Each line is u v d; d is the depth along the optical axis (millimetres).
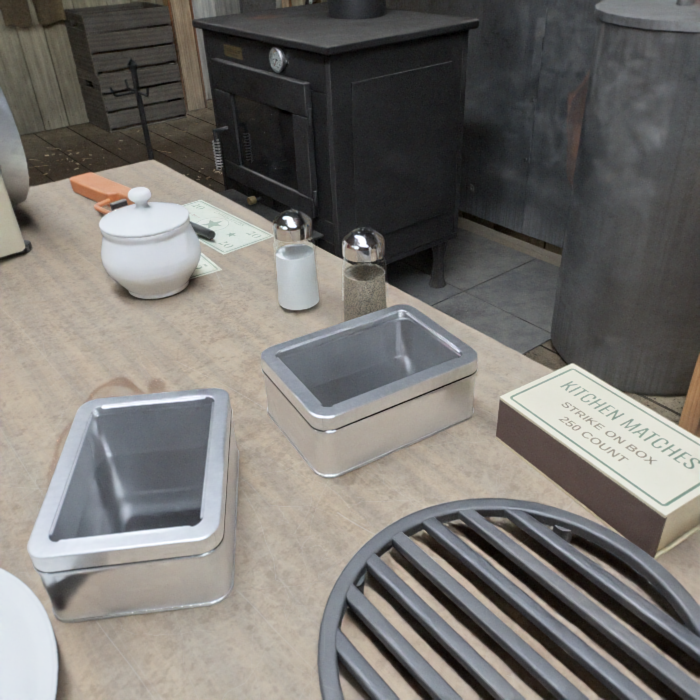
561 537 370
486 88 2321
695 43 1277
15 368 542
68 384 520
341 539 383
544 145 2218
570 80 2063
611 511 377
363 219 1845
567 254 1719
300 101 1686
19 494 423
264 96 1808
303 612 345
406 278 2266
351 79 1641
